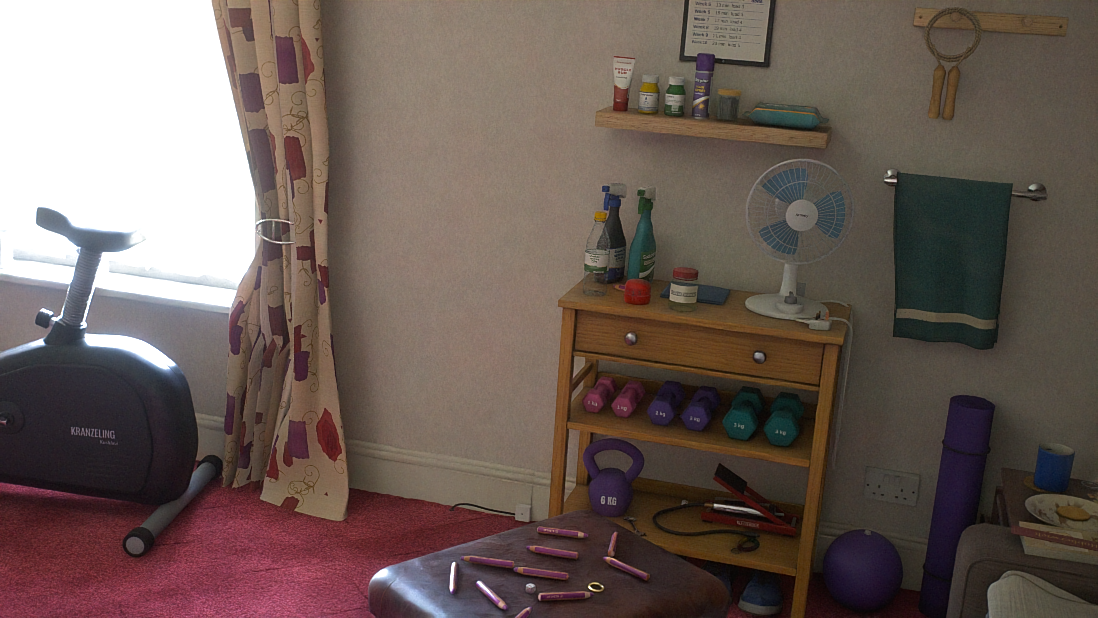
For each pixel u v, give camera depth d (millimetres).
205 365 4049
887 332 3433
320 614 3240
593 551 2702
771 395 3563
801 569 3273
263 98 3628
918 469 3500
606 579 2584
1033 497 2934
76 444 3615
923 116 3274
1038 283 3296
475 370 3795
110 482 3635
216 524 3697
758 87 3369
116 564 3429
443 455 3887
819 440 3177
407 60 3618
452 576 2526
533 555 2666
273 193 3748
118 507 3765
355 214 3778
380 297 3822
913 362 3433
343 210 3786
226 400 3945
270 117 3638
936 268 3255
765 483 3631
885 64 3269
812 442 3321
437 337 3803
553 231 3622
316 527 3718
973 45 3130
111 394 3563
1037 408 3374
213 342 4020
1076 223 3237
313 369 3762
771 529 3474
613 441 3488
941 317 3284
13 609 3175
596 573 2606
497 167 3622
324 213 3648
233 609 3238
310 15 3498
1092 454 3364
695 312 3227
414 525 3772
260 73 3607
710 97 3317
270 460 3869
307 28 3506
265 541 3612
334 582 3406
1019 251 3290
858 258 3406
